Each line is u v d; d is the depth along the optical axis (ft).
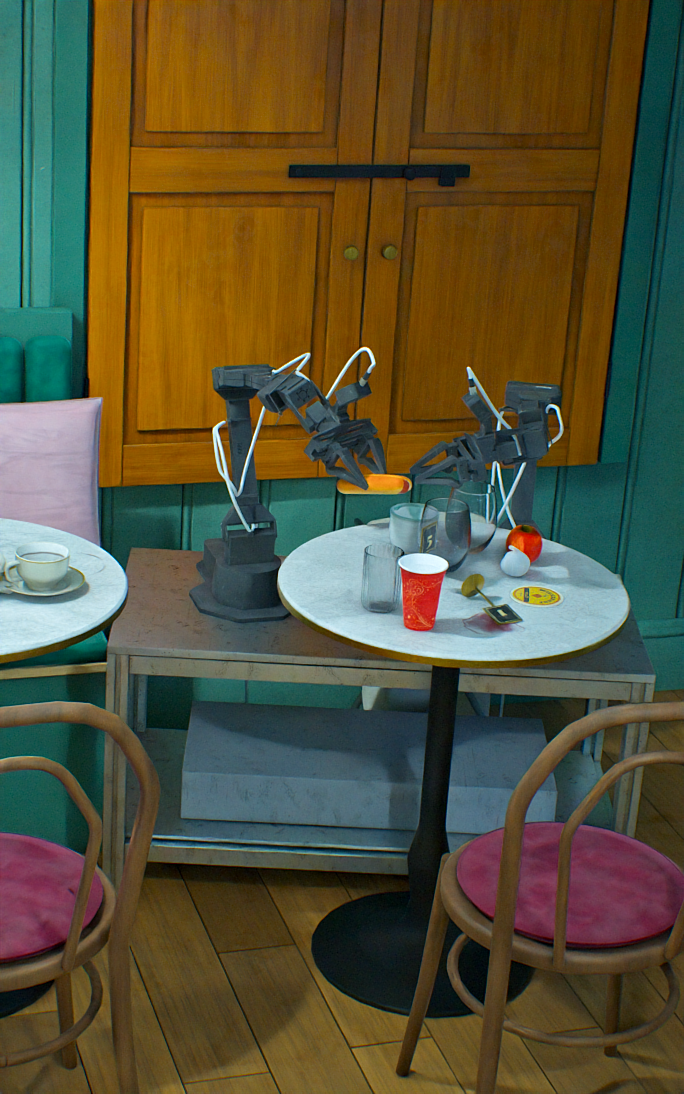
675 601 15.759
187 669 11.939
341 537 11.921
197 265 13.518
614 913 9.811
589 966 9.580
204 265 13.532
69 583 10.958
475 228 14.010
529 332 14.424
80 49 12.774
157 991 11.719
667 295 14.755
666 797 14.298
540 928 9.691
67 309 13.302
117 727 8.689
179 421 13.887
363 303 13.974
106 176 13.105
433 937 10.663
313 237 13.686
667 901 9.963
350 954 12.043
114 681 11.962
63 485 12.996
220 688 14.782
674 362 14.977
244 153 13.320
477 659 10.456
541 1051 11.389
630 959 9.612
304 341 13.943
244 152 13.318
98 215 13.183
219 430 14.031
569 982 12.053
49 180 13.120
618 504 15.284
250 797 12.558
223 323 13.721
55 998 11.593
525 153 13.903
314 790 12.539
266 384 11.729
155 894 12.700
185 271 13.509
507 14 13.514
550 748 8.895
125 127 13.025
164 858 12.400
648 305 14.761
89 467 13.079
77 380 13.565
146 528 14.218
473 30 13.486
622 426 14.929
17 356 13.171
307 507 14.525
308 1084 10.983
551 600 11.192
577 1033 11.571
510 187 13.962
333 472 11.174
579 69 13.807
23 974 9.202
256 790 12.540
